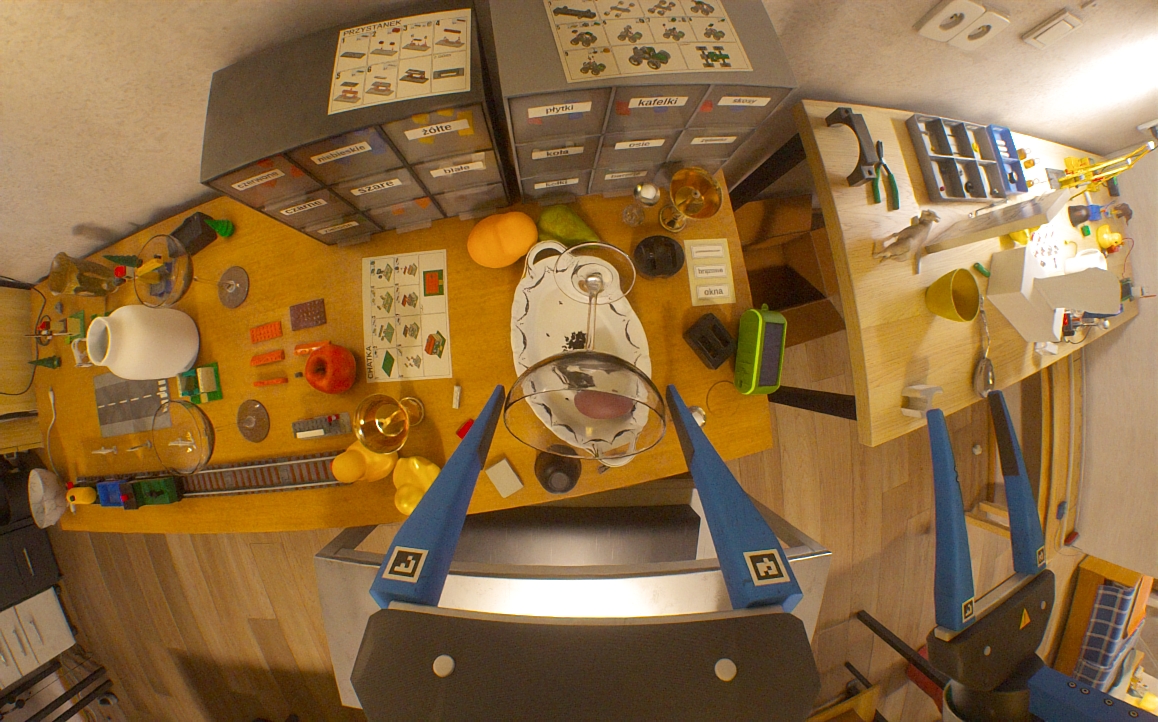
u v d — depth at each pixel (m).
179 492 0.428
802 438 1.309
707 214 0.437
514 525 0.912
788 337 1.067
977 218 0.486
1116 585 1.173
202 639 1.102
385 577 0.099
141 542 1.090
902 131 0.544
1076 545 0.880
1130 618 1.039
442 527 0.120
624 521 0.932
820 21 0.362
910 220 0.539
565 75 0.273
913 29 0.350
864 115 0.537
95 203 0.357
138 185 0.376
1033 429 1.152
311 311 0.481
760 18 0.290
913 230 0.474
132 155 0.319
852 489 1.325
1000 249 0.562
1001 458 0.172
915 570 1.353
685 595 0.572
